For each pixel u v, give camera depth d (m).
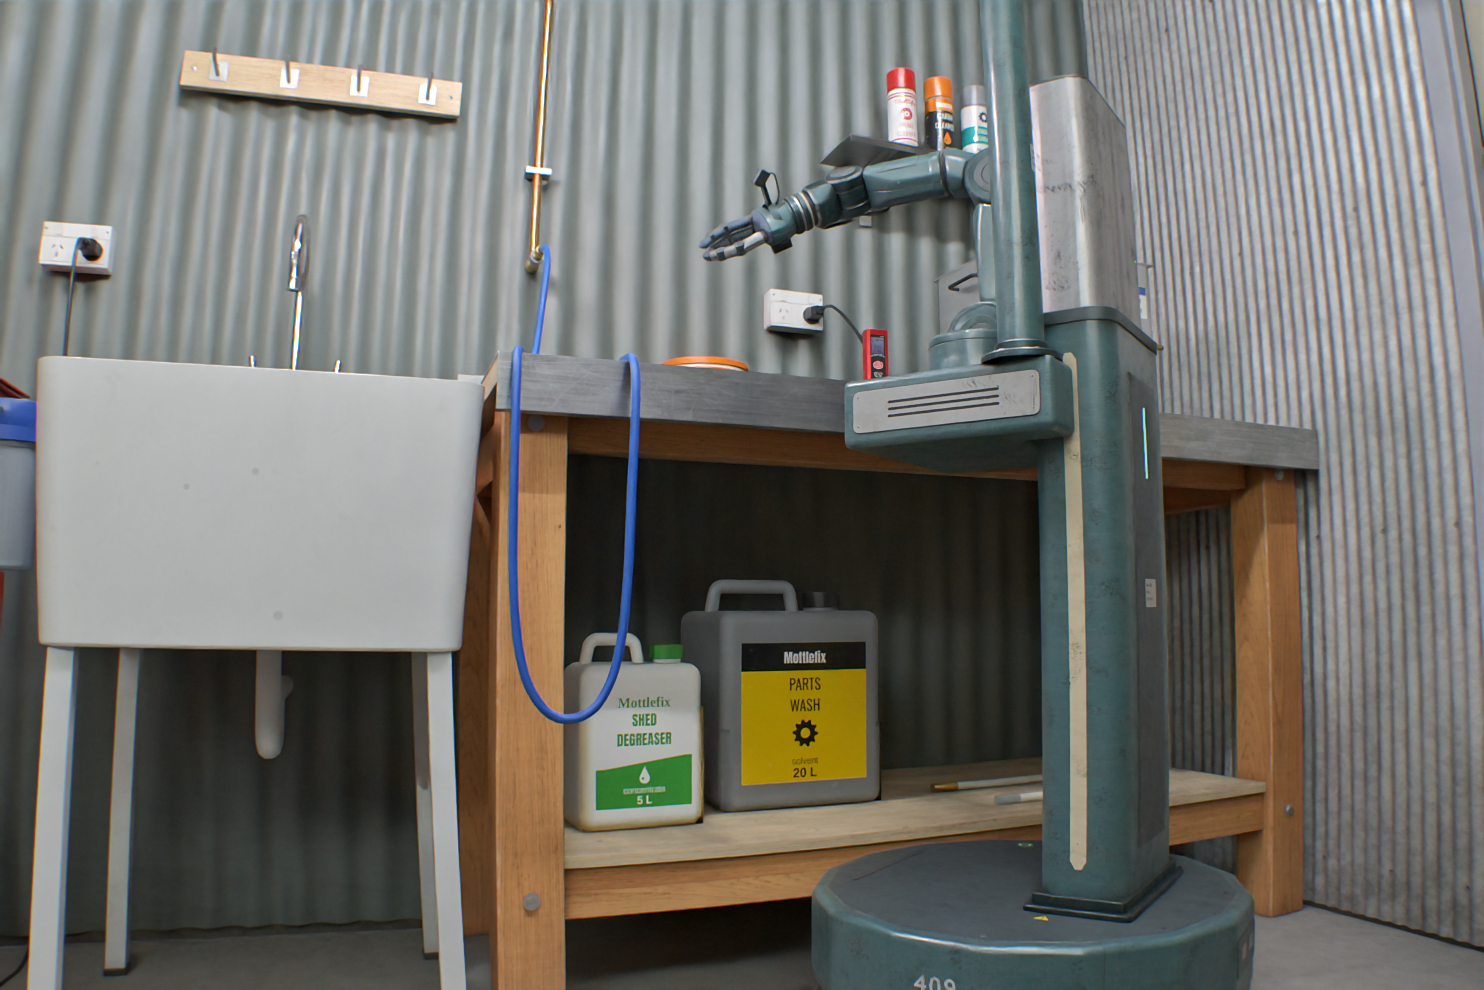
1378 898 1.713
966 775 2.054
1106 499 1.120
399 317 1.887
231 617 1.201
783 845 1.474
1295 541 1.907
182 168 1.772
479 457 1.828
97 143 1.717
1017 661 2.325
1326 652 1.860
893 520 2.246
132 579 1.159
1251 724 1.883
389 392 1.285
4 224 1.646
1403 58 1.721
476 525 1.856
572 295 2.030
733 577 2.089
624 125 2.108
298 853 1.723
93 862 1.605
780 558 2.125
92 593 1.140
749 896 1.455
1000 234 1.144
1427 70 1.669
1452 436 1.635
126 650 1.509
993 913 1.104
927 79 2.275
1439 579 1.648
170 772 1.661
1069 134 1.188
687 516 2.075
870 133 2.314
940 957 1.016
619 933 1.817
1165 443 1.738
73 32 1.715
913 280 2.328
